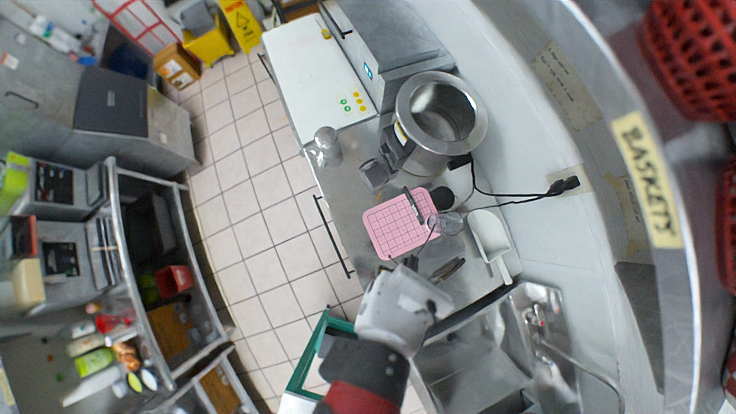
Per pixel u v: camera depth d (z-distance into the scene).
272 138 1.596
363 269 0.625
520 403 0.558
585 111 0.275
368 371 0.174
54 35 0.573
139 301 0.733
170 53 1.304
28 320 0.380
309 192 1.544
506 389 0.592
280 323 1.425
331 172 0.660
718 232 0.060
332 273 1.476
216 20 1.317
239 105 1.637
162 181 1.237
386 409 0.146
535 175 0.466
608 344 0.334
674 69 0.060
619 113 0.090
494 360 0.767
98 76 0.695
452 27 0.483
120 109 0.805
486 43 0.413
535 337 0.560
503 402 0.561
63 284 0.504
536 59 0.319
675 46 0.052
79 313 0.644
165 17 1.223
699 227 0.063
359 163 0.664
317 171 0.660
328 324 1.223
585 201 0.346
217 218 1.516
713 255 0.061
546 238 0.498
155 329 0.922
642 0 0.094
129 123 0.845
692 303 0.061
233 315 1.427
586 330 0.407
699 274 0.059
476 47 0.450
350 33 0.560
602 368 0.354
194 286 1.256
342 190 0.653
